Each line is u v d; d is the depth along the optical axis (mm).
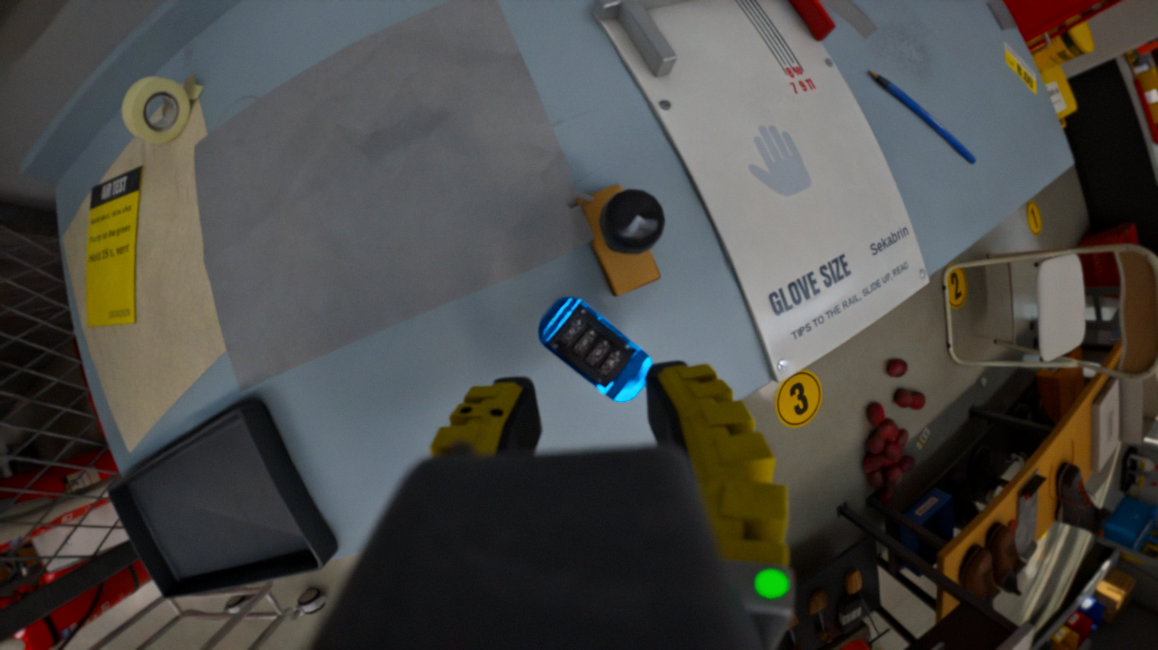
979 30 221
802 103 216
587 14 217
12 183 174
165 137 197
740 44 214
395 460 225
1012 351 1165
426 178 218
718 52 214
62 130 176
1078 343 728
